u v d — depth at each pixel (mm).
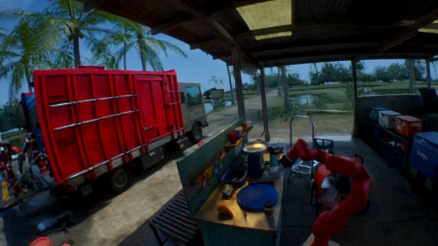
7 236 1060
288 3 1562
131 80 3163
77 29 4724
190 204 1078
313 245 824
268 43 2972
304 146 916
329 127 5585
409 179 1808
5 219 1368
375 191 1886
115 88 2835
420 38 1881
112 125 2772
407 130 2095
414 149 1816
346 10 1564
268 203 1007
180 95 4973
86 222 1901
